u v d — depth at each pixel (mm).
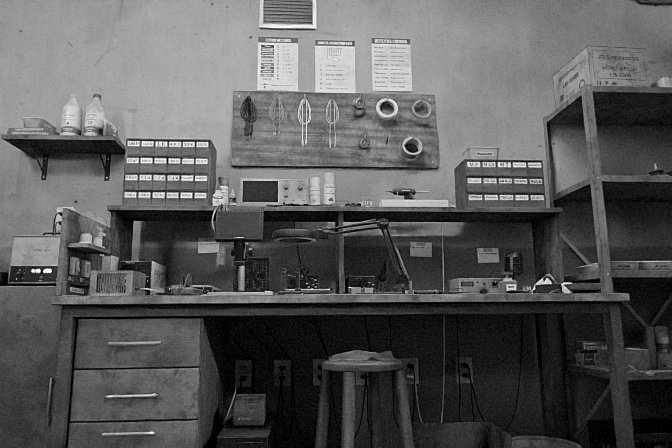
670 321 2502
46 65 2534
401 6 2715
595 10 2785
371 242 2478
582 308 1799
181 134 2514
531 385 2404
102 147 2368
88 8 2601
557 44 2734
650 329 2161
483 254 2498
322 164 2516
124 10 2612
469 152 2394
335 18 2679
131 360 1687
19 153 2447
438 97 2636
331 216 2293
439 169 2566
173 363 1694
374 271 2454
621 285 2519
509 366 2414
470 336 2427
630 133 2668
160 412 1664
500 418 2369
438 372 2388
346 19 2682
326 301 1711
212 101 2555
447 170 2568
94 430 1642
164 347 1701
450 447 2131
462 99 2642
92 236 1916
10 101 2490
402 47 2667
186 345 1706
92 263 1917
